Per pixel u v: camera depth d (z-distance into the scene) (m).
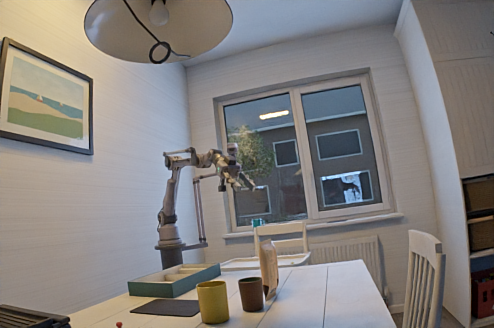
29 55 1.200
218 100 3.020
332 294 0.819
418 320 0.827
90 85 1.609
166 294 1.001
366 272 0.997
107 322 0.756
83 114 1.551
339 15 2.334
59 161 1.363
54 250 1.251
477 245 1.684
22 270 1.062
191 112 2.982
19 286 1.030
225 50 2.795
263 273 0.854
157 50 0.896
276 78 2.751
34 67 1.231
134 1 0.747
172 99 2.660
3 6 1.043
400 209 2.350
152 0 0.728
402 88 2.404
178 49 0.903
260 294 0.783
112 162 1.767
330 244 2.418
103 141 1.709
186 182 2.707
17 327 0.404
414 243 0.967
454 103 1.745
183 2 0.783
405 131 2.378
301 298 0.831
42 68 1.280
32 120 1.211
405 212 2.335
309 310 0.718
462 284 1.738
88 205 1.521
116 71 1.898
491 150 1.647
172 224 1.592
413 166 2.340
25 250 1.098
